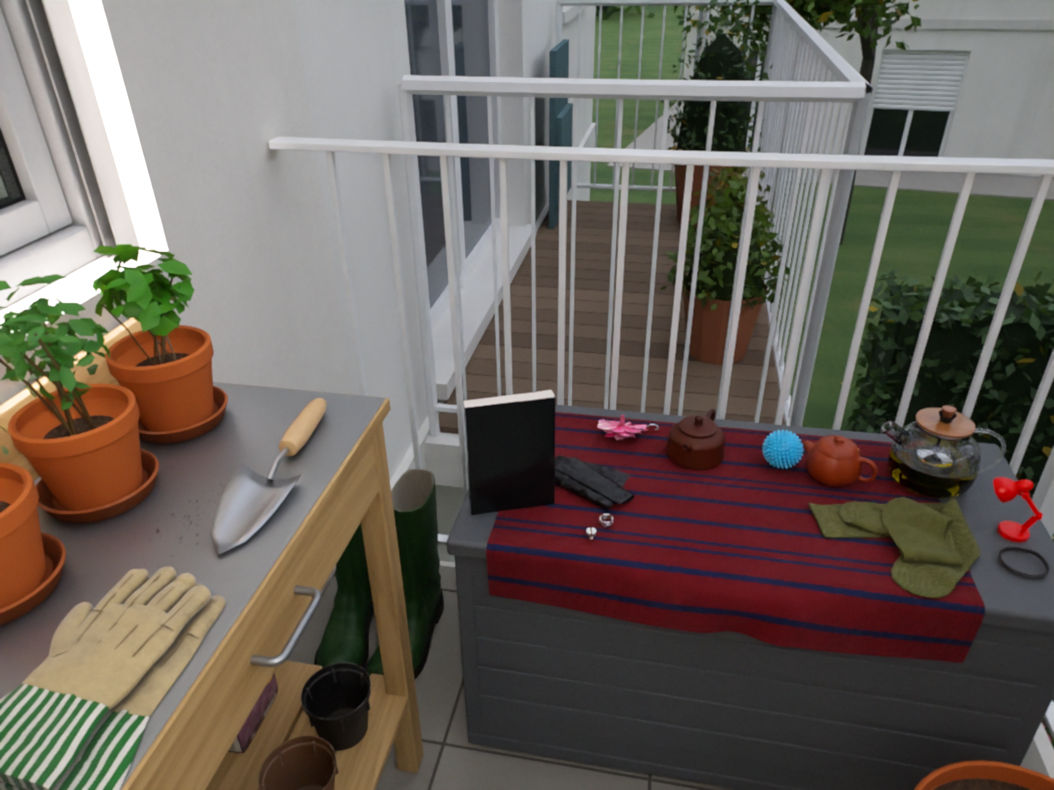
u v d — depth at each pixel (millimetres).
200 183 1269
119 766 622
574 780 1470
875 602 1135
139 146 1124
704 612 1161
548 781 1469
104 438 845
